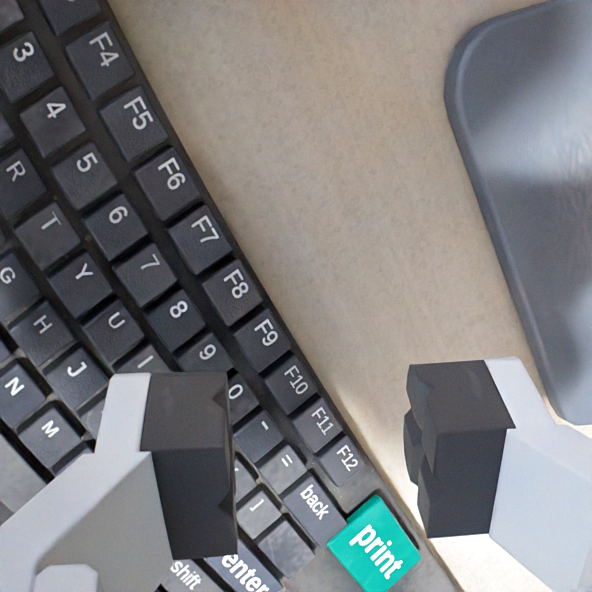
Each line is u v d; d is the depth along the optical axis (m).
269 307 0.259
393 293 0.308
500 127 0.306
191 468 0.079
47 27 0.182
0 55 0.171
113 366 0.223
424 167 0.301
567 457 0.084
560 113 0.326
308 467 0.289
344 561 0.304
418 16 0.278
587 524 0.083
